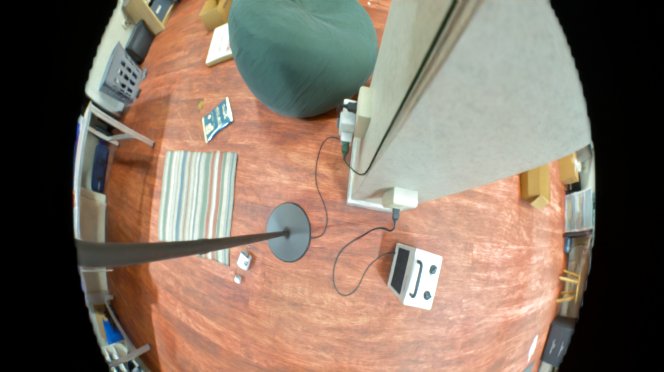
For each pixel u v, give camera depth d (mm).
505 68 74
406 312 864
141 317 819
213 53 994
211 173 935
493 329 830
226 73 1015
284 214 895
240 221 915
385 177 391
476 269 881
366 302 873
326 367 833
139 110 1016
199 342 830
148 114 1005
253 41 558
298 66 631
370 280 885
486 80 93
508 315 834
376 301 873
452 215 917
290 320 862
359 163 601
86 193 527
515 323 821
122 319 790
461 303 861
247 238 432
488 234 902
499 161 186
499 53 69
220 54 990
